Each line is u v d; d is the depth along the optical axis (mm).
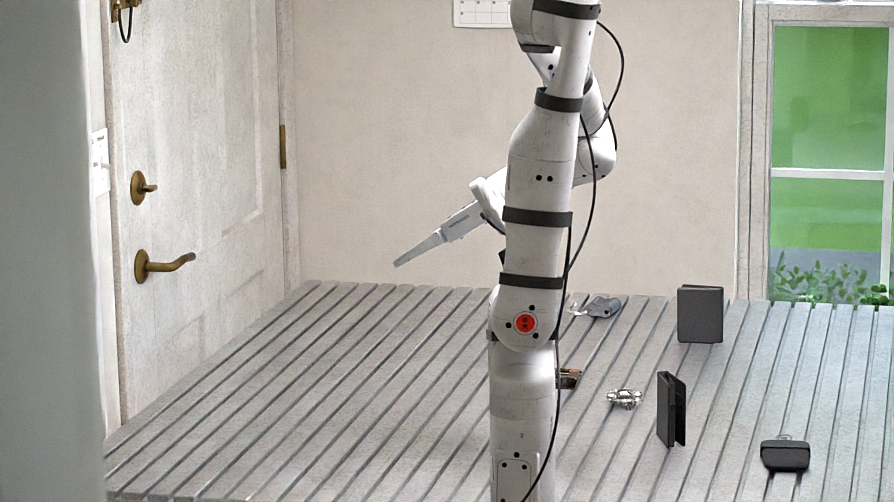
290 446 3149
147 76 3812
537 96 2712
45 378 1160
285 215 4623
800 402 3340
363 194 4636
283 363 3604
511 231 2743
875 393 3383
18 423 1127
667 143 4444
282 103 4565
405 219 4625
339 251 4680
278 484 2978
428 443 3155
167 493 2946
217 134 4177
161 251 3904
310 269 4707
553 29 2676
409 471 3028
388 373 3534
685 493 2919
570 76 2689
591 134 2929
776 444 3074
